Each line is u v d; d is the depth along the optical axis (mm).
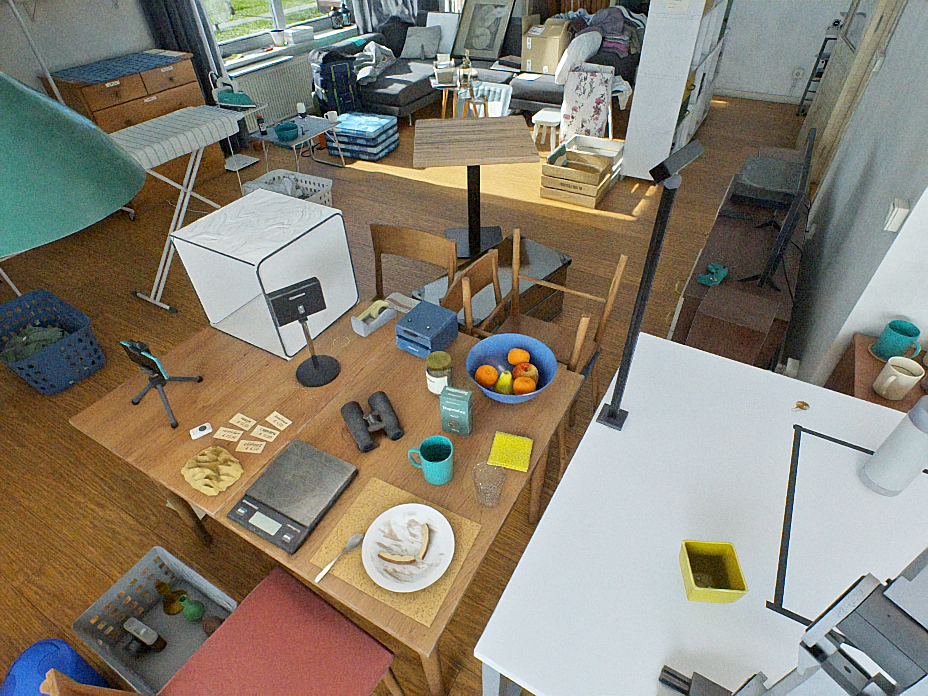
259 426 1386
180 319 2983
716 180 4205
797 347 2254
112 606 1616
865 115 2671
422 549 1095
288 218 1535
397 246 2167
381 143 4658
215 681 1192
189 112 3032
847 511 1021
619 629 869
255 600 1328
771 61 5487
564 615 888
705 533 994
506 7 5523
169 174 4090
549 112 4586
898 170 1669
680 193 4043
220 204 4101
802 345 2165
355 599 1039
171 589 1807
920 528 990
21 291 3242
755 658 831
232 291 1736
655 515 1025
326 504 1170
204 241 1444
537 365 1468
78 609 1767
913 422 941
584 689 805
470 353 1434
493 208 3930
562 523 1017
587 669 825
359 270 3326
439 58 4911
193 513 1807
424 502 1198
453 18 5756
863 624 452
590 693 801
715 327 1919
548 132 5134
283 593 1339
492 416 1393
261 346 1631
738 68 5667
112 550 1926
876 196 1832
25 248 575
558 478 1956
